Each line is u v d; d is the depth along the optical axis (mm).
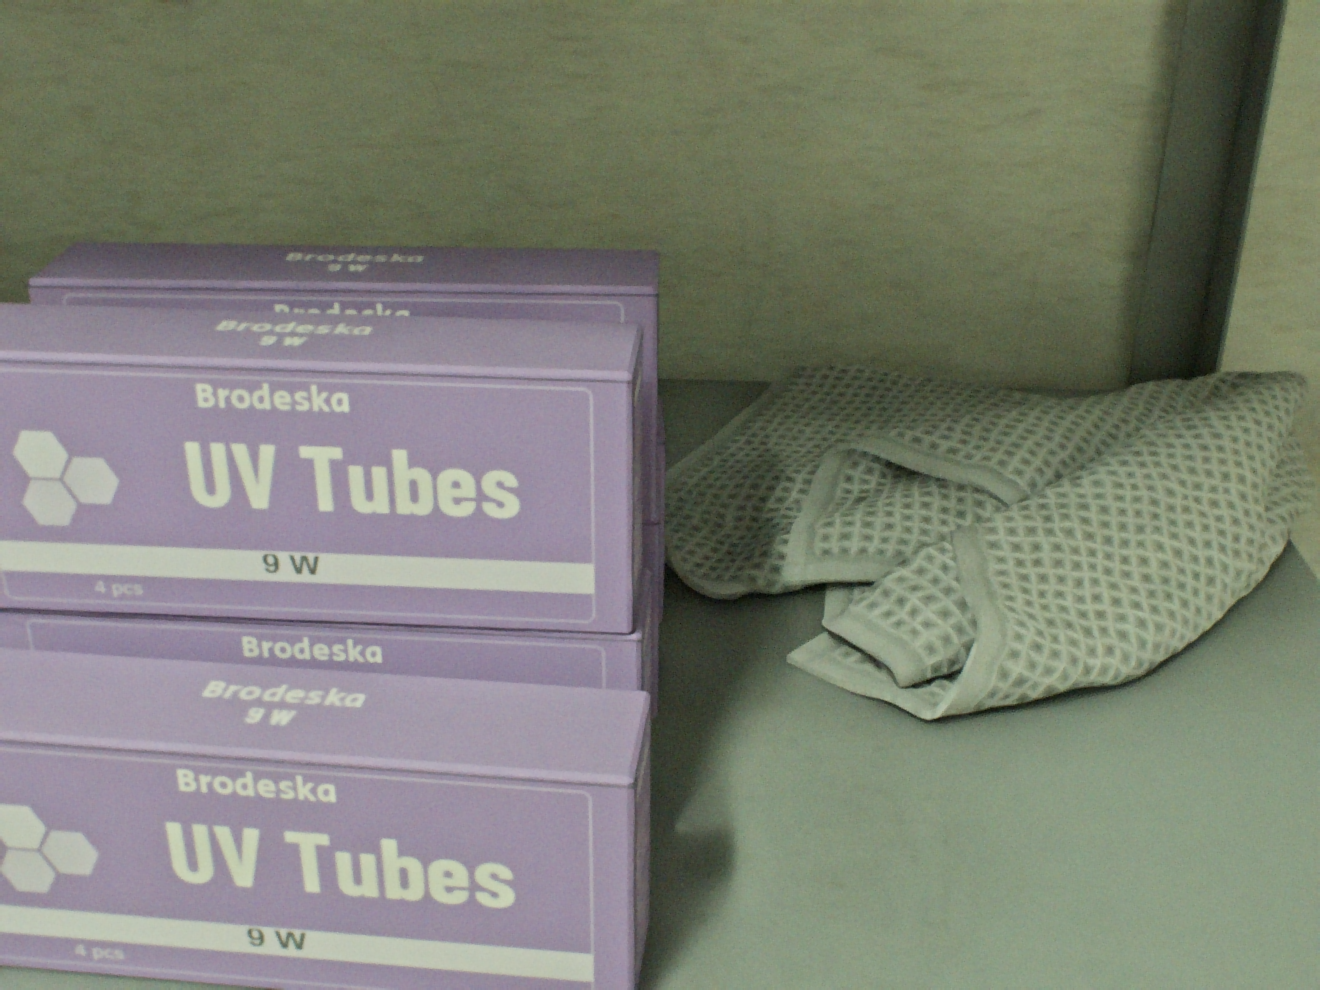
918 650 483
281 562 384
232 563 385
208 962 371
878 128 699
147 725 350
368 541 380
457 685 366
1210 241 702
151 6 688
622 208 721
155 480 376
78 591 392
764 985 377
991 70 685
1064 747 469
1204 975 382
